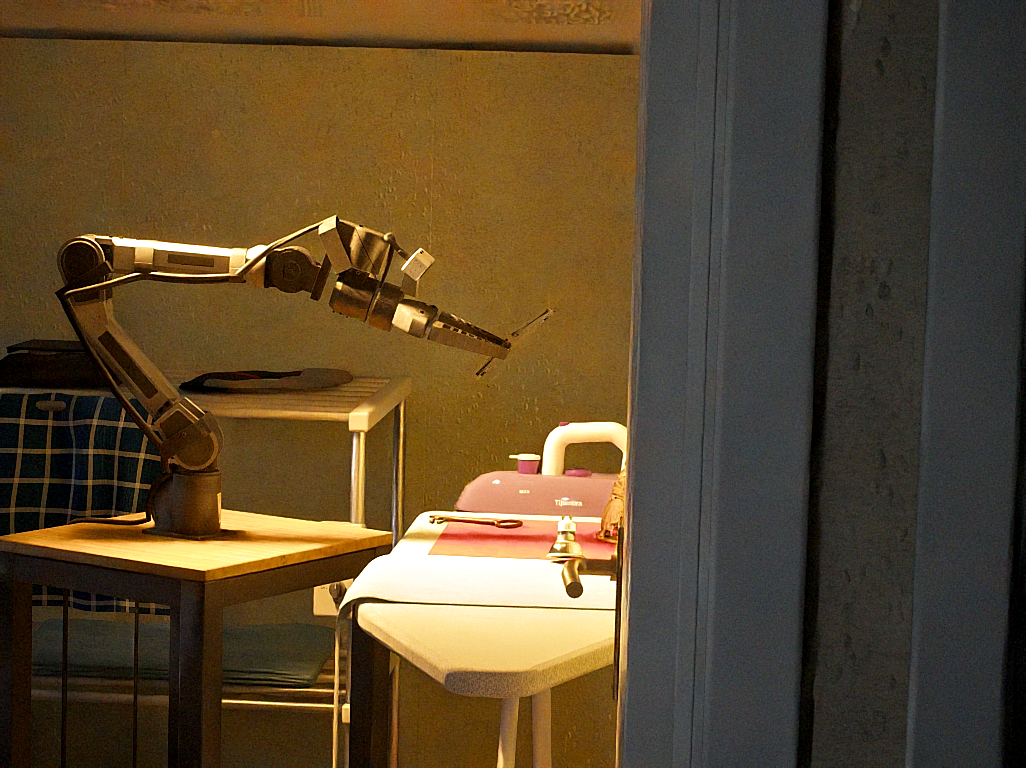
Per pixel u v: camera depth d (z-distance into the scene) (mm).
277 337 4545
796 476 1578
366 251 3483
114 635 4334
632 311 2539
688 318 1614
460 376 4528
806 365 1571
